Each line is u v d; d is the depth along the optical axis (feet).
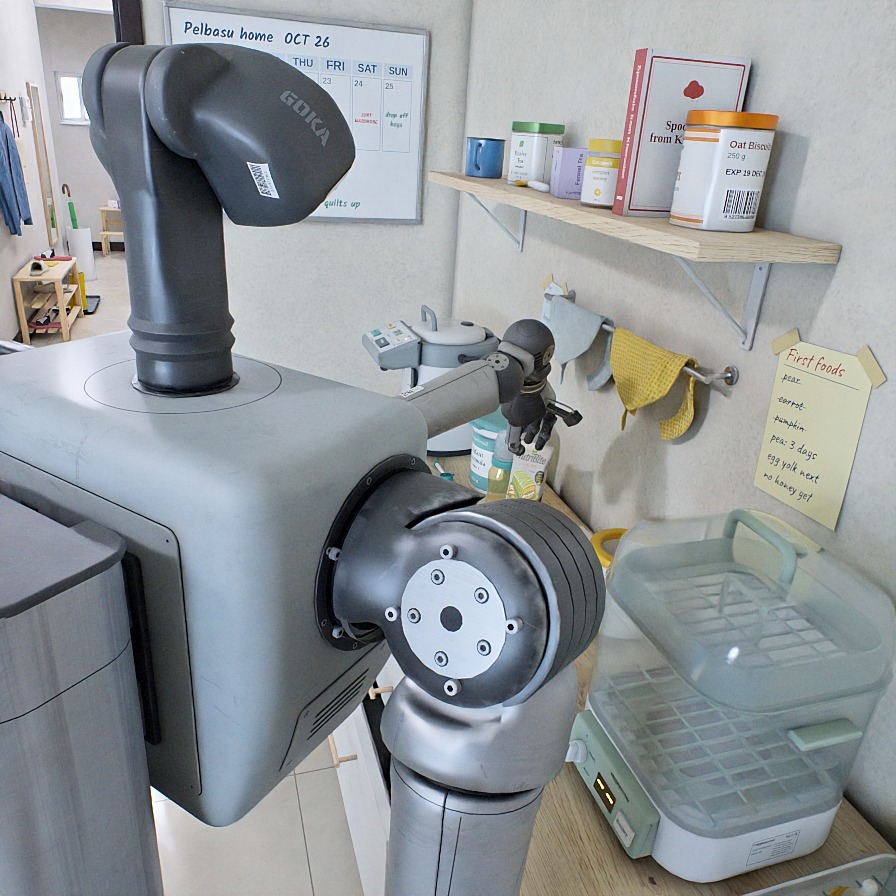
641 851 2.558
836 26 2.801
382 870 3.447
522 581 1.242
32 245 18.361
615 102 4.287
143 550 1.362
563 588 1.276
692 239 2.680
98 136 1.530
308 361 7.107
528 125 4.554
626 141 3.255
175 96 1.300
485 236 6.362
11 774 1.137
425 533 1.336
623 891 2.512
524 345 3.407
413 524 1.409
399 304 7.159
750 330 3.320
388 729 1.390
